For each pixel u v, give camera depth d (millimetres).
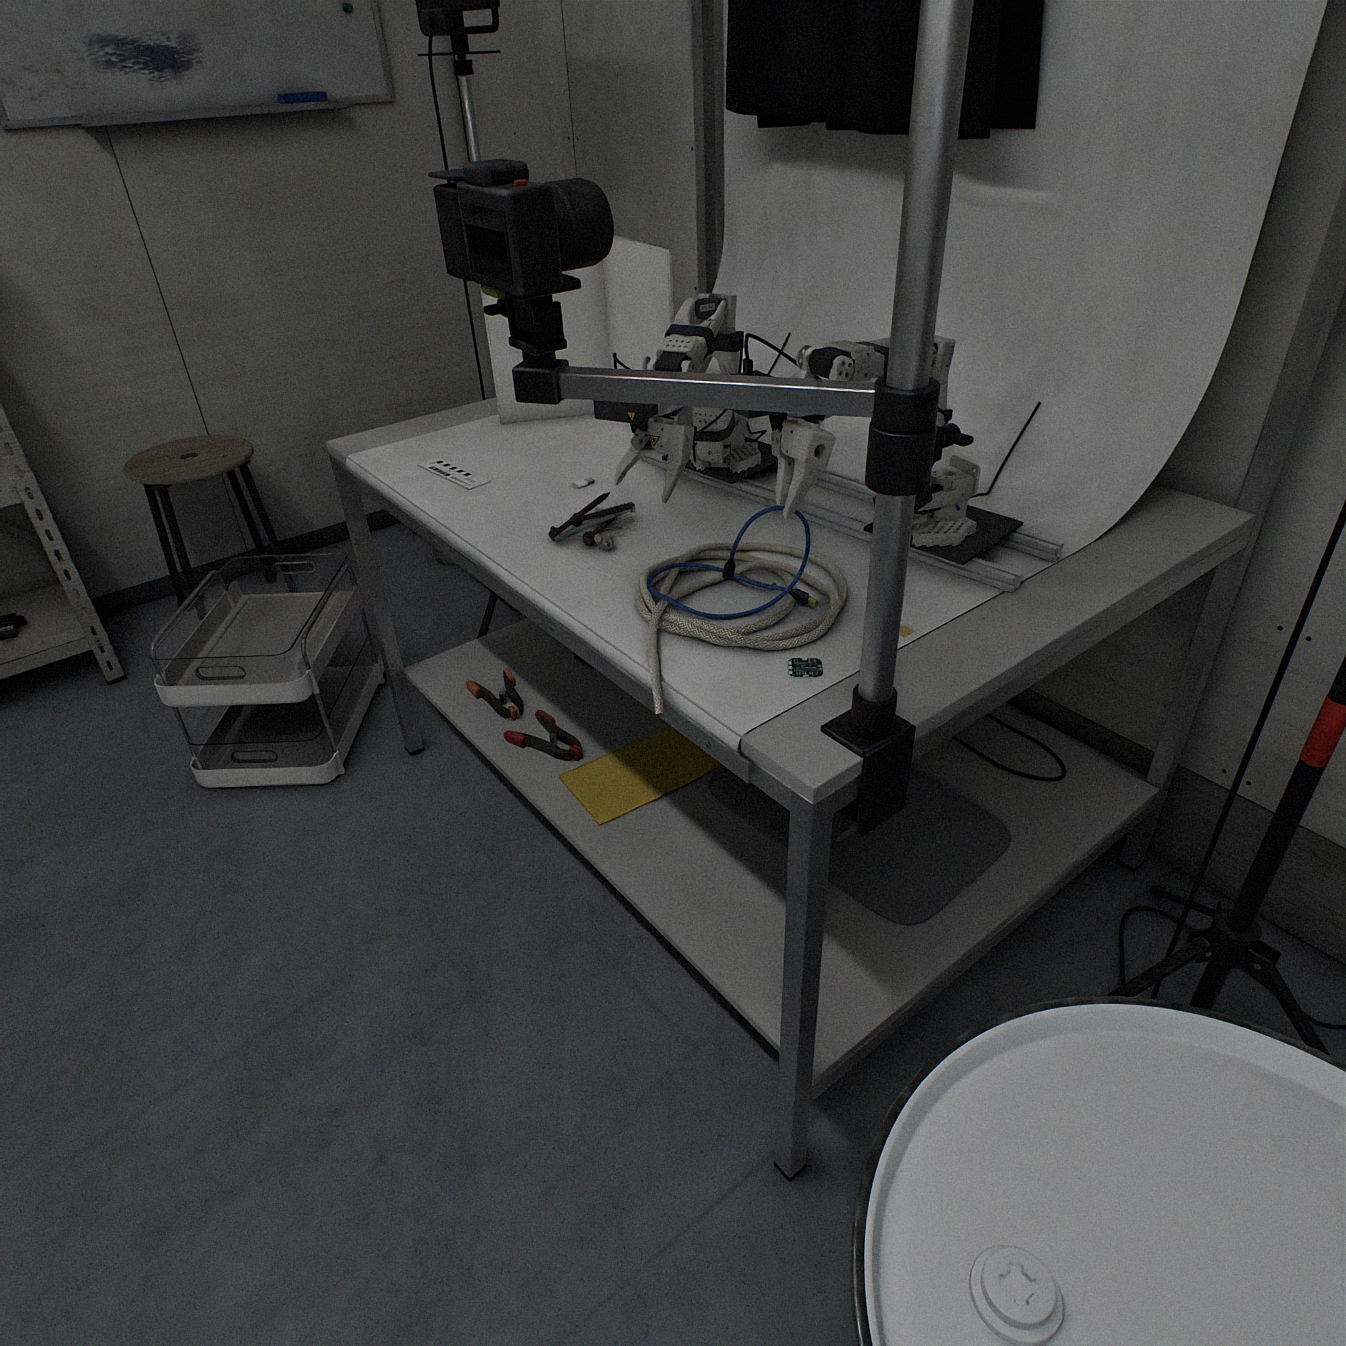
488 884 1691
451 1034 1437
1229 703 1465
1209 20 1089
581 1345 1089
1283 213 1165
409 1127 1316
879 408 706
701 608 1104
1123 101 1193
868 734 876
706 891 1397
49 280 2166
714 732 933
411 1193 1240
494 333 1573
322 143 2395
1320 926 1486
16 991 1533
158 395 2407
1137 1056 622
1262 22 1051
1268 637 1378
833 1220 1193
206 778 1911
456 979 1521
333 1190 1247
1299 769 977
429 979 1523
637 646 1040
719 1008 1458
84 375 2288
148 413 2410
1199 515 1266
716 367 1802
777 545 1210
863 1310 491
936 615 1072
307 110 2343
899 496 743
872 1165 555
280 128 2323
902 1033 1411
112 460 2405
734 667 999
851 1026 1199
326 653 1901
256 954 1578
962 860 1422
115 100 2091
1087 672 1652
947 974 1278
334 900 1672
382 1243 1190
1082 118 1240
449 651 1974
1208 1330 488
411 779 1940
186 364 2417
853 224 1596
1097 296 1312
